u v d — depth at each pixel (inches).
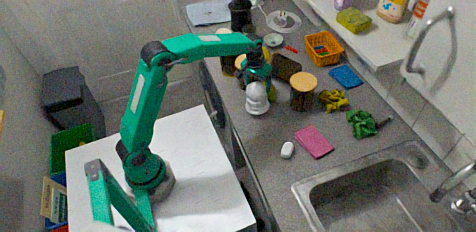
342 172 43.49
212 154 49.15
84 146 51.75
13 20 76.50
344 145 46.40
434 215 41.54
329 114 50.34
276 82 55.80
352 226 45.42
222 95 54.51
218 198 44.36
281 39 62.25
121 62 97.20
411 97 45.57
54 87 81.07
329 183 43.35
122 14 87.02
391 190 48.43
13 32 78.36
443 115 41.13
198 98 103.54
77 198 45.82
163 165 43.90
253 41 40.27
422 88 25.35
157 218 43.10
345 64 57.14
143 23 90.67
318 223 39.20
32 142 72.75
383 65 34.45
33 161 70.55
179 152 49.79
